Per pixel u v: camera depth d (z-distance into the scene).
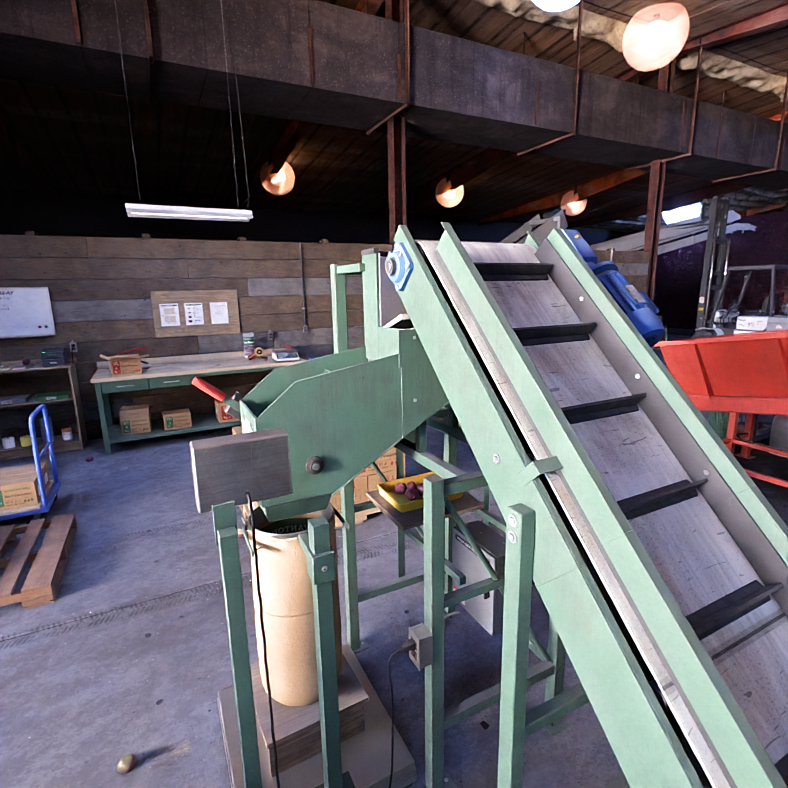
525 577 1.081
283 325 6.679
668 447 1.264
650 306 1.608
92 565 3.137
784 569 1.048
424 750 1.839
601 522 0.982
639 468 1.184
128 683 2.182
